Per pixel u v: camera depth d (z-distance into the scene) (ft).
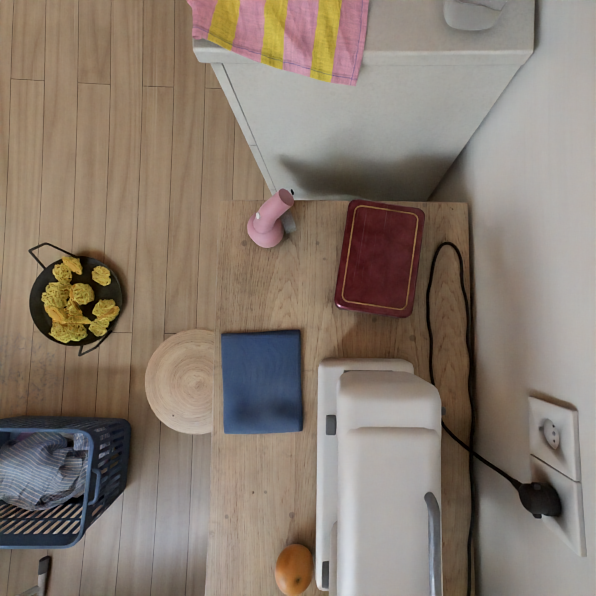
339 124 1.898
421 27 1.390
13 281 4.457
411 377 1.230
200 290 4.454
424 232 2.021
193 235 4.500
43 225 4.505
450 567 1.902
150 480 4.301
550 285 1.322
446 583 1.896
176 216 4.516
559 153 1.283
